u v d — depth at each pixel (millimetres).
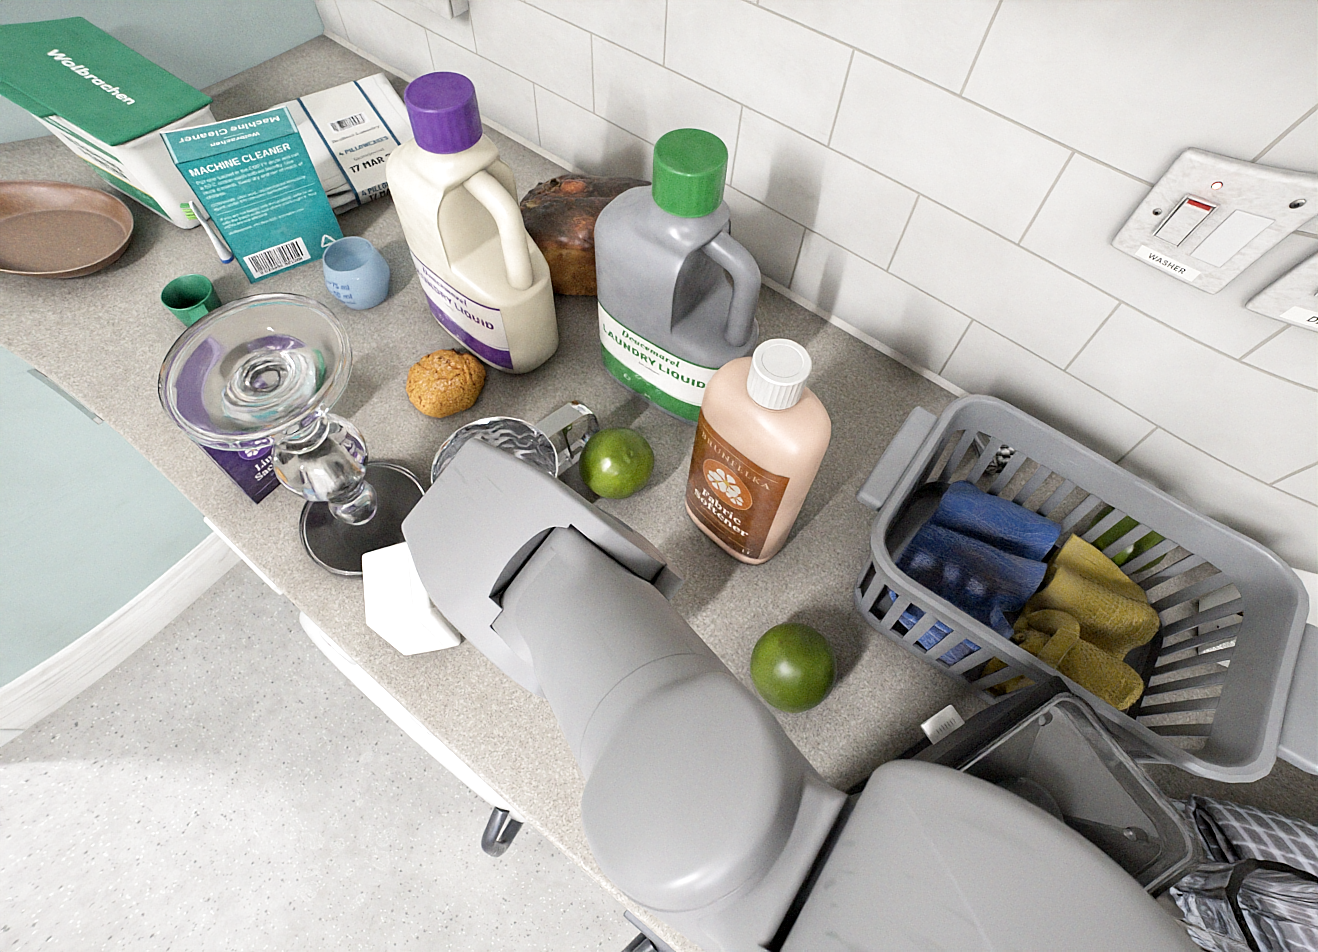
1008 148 574
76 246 832
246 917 1266
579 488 713
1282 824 537
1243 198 494
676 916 187
